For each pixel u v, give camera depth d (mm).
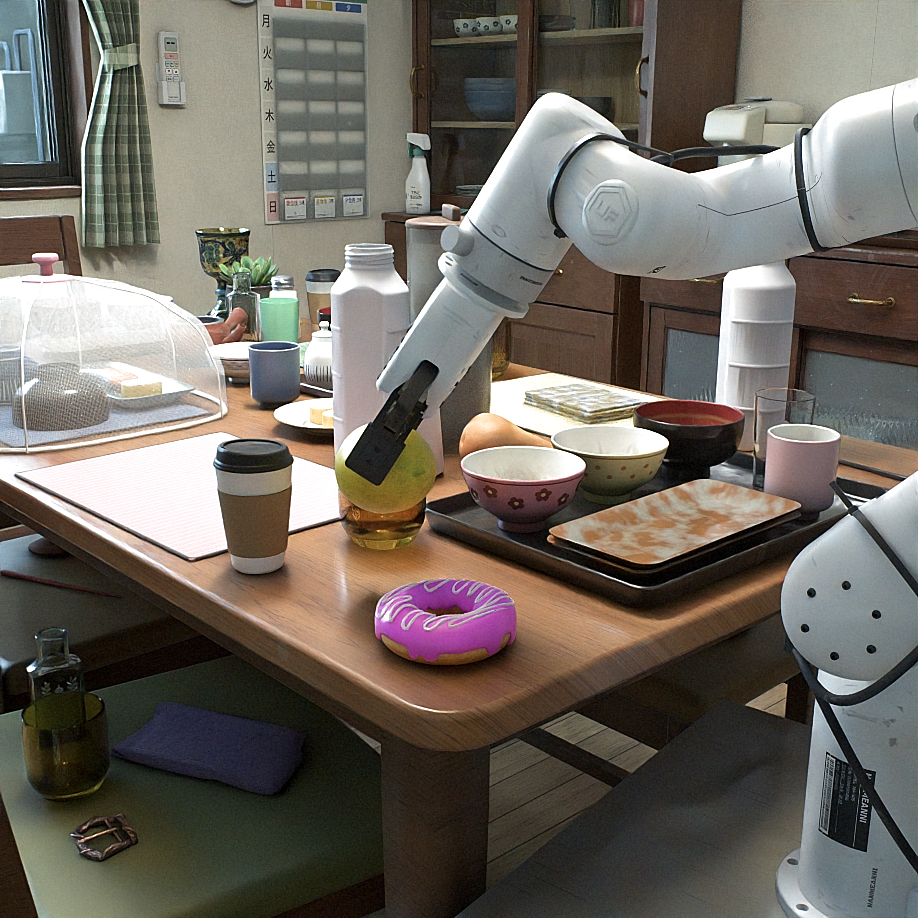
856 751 803
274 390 1540
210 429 1455
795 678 1580
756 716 1149
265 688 1351
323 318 1933
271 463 964
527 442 1259
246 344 1768
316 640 872
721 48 2968
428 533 1098
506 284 827
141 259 3077
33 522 1384
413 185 3411
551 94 803
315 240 3431
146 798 1132
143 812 1109
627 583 925
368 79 3439
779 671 1448
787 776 1044
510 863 1765
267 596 951
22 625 1513
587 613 923
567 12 3388
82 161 2863
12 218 2484
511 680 812
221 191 3193
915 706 784
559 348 3059
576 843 946
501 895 882
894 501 688
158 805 1121
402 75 3518
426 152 3473
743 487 1127
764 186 809
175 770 1178
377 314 1254
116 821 1094
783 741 1103
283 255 3367
